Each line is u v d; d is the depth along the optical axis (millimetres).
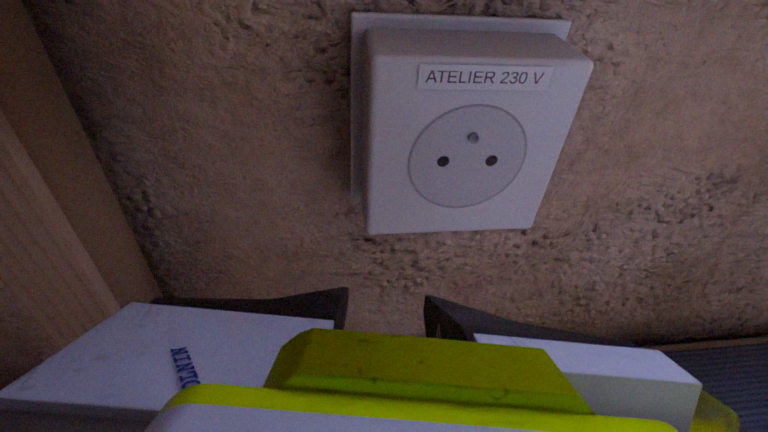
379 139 157
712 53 212
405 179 171
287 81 178
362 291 299
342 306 100
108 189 187
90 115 192
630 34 184
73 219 162
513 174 176
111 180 224
